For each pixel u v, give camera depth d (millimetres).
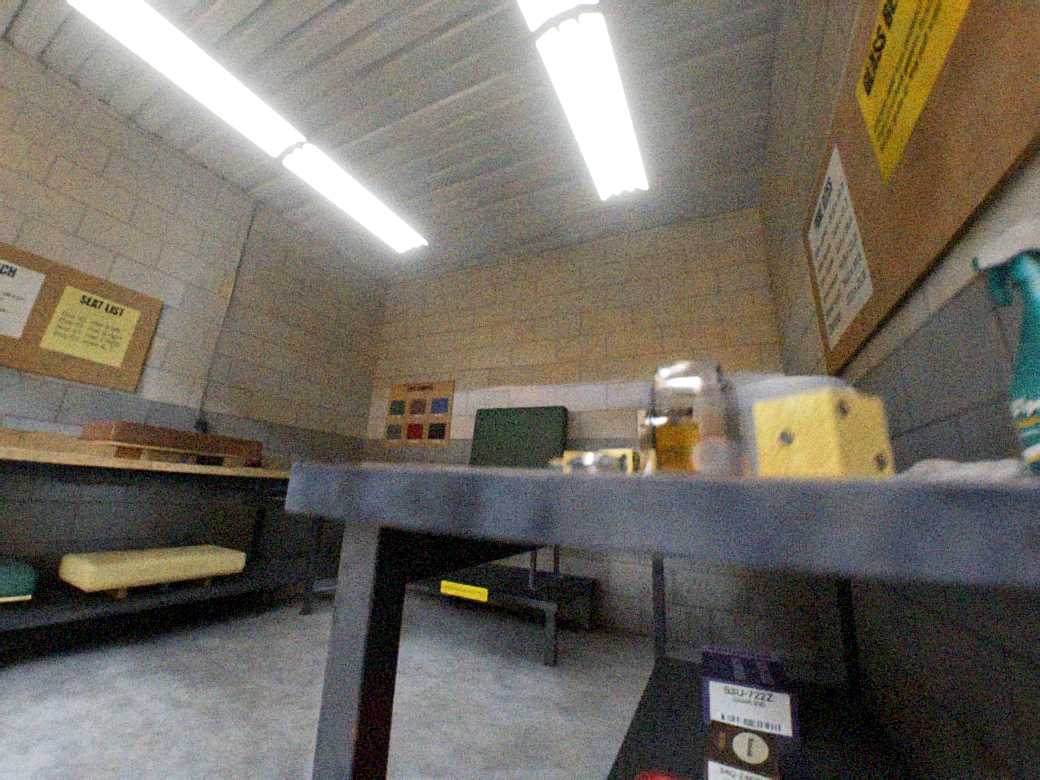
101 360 2191
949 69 606
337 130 2450
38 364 1953
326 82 2139
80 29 1843
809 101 1429
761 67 1937
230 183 2938
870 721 1107
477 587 2193
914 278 808
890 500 164
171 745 1156
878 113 872
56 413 2017
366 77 2118
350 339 3880
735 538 186
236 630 2113
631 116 2260
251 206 3084
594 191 2891
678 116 2243
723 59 1911
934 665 859
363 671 285
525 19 1797
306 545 3273
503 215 3211
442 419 3573
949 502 156
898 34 738
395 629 316
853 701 1228
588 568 2719
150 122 2406
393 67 2047
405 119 2367
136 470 1780
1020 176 520
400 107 2279
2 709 1192
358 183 2923
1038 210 497
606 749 1314
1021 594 581
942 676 824
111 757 1067
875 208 955
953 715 782
